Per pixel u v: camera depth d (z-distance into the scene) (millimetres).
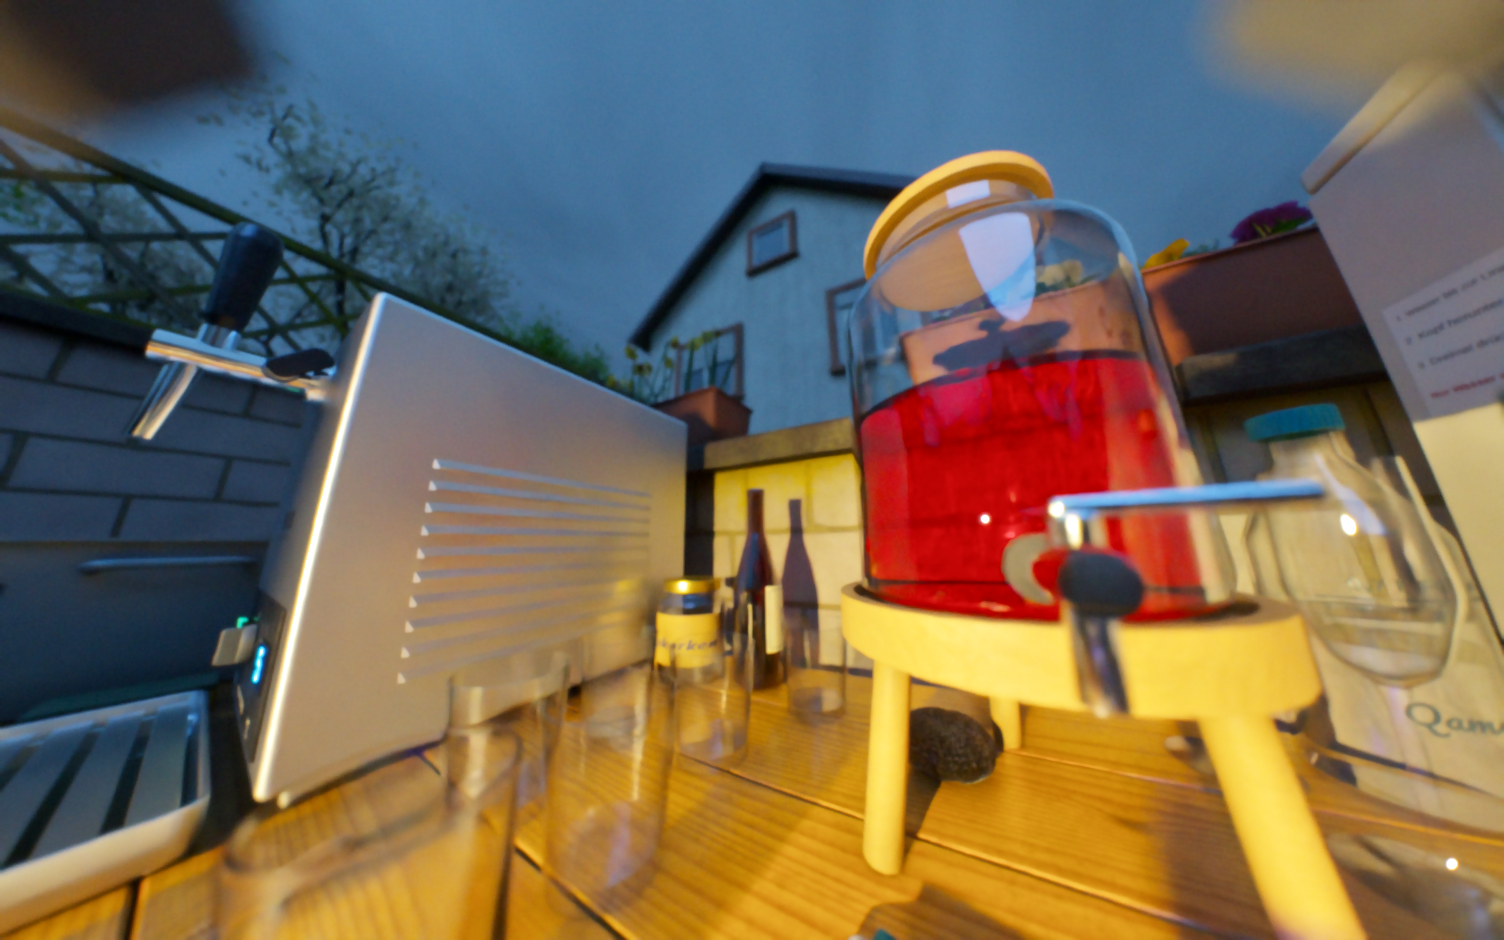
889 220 241
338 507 226
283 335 983
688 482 705
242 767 234
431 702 257
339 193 2401
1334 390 310
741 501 634
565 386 398
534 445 358
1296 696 102
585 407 420
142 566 322
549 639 347
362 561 234
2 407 591
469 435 305
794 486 587
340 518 227
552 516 366
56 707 255
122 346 706
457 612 281
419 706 251
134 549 333
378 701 232
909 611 157
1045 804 202
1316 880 103
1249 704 100
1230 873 151
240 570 394
